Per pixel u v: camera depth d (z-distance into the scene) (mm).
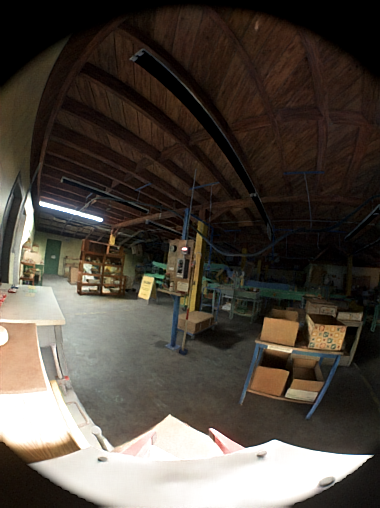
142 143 1859
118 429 588
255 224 4735
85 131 1446
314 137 1230
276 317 1395
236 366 1756
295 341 1010
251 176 2293
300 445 392
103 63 441
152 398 1041
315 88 525
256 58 455
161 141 1918
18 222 1438
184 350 2089
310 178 2131
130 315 3416
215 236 7265
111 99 997
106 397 890
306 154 1607
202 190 3304
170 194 3355
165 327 3038
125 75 691
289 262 14832
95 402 780
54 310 661
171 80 588
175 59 568
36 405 114
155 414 845
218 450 159
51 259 6699
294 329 952
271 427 674
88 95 820
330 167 1635
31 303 613
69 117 1060
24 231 2294
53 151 1465
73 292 4283
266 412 869
